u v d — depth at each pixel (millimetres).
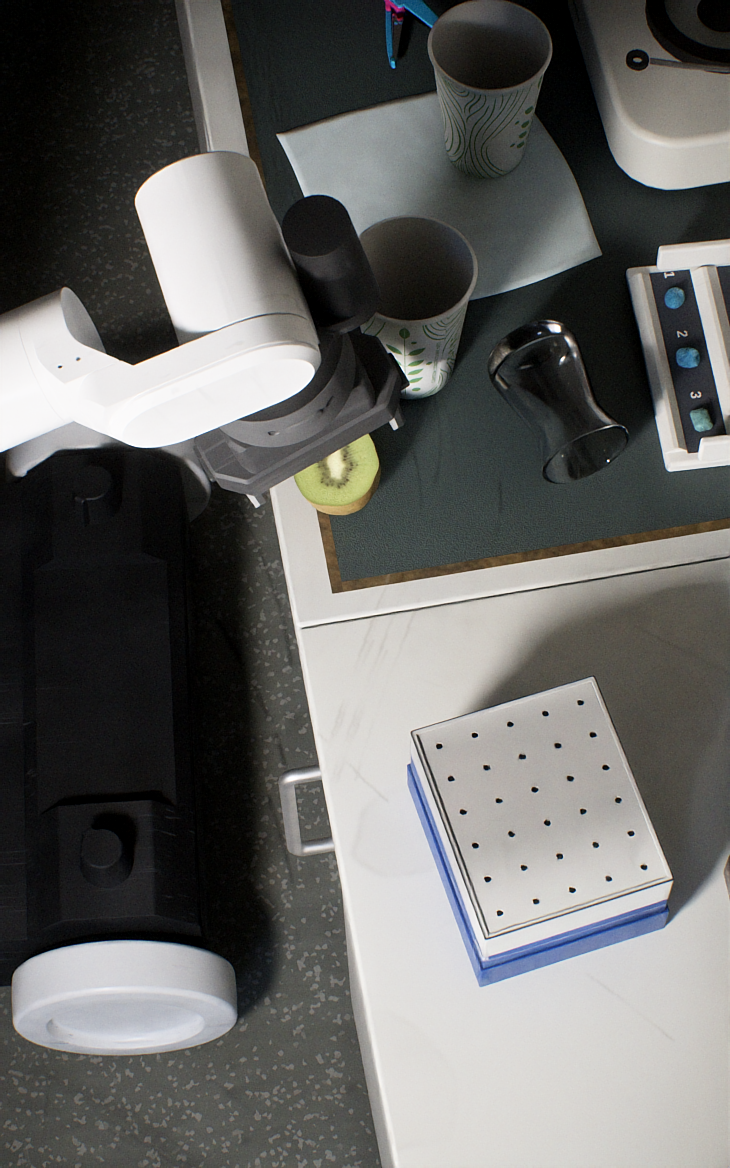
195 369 1219
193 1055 2290
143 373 1226
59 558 2284
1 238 2701
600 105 1673
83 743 2224
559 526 1554
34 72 2803
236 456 1403
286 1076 2279
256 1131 2256
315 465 1538
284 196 1670
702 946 1431
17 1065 2288
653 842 1377
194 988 2139
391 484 1570
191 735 2249
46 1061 2289
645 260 1641
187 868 2176
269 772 2415
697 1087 1393
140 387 1224
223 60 1725
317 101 1706
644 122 1616
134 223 2704
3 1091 2277
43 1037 2217
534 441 1582
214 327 1223
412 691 1507
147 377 1225
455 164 1673
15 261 2686
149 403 1225
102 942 2133
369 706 1503
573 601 1531
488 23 1620
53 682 2251
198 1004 2155
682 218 1656
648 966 1426
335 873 2367
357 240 1245
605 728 1409
